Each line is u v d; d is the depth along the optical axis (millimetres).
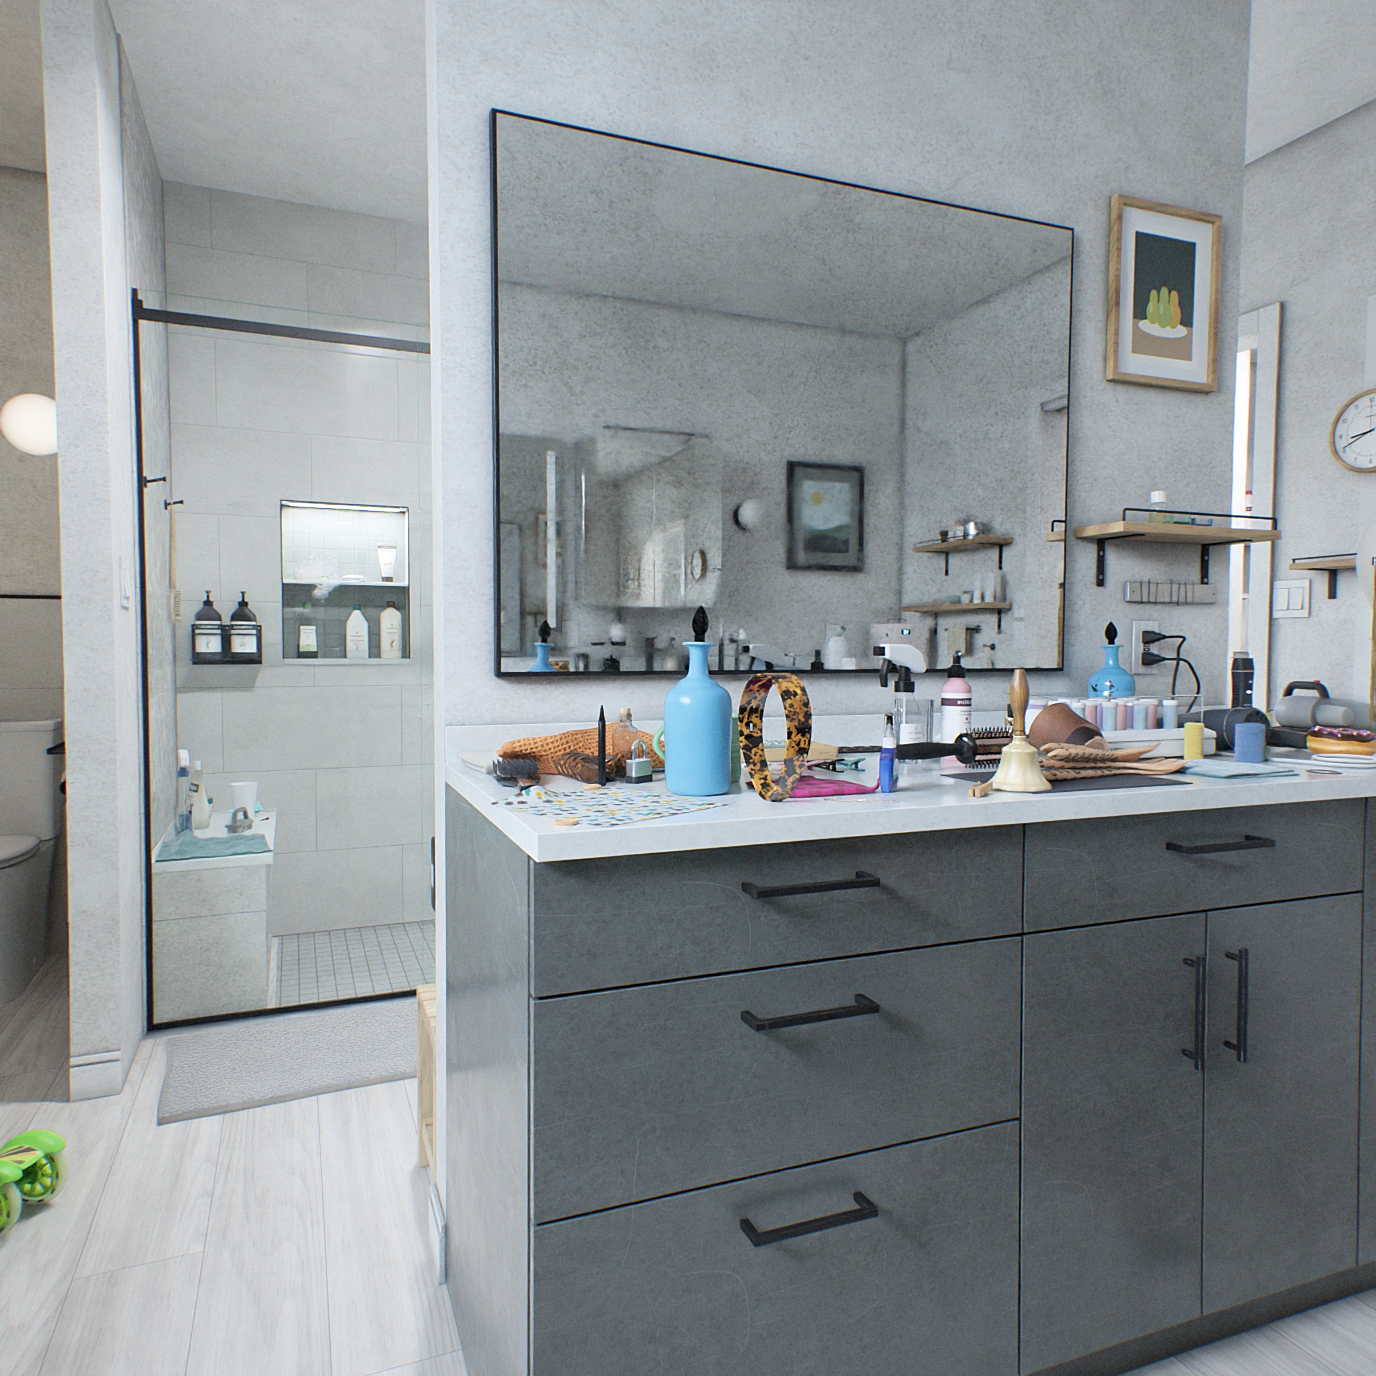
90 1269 1685
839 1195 1184
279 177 3306
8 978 2909
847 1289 1193
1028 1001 1282
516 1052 1104
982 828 1244
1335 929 1496
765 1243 1103
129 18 2492
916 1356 1235
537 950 1032
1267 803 1397
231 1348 1495
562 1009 1045
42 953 3220
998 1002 1263
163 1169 1996
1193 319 2164
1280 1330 1545
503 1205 1181
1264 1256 1463
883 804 1192
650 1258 1095
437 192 1576
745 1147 1134
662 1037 1090
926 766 1571
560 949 1042
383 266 3604
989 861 1250
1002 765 1325
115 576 2319
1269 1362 1477
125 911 2399
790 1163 1157
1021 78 1977
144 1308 1586
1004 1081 1272
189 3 2430
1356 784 1464
